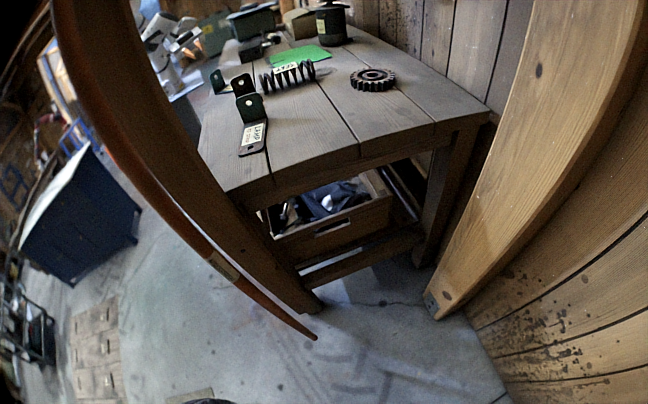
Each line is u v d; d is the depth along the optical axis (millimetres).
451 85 543
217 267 317
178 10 2669
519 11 293
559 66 200
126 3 84
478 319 944
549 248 484
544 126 268
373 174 846
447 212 829
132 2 325
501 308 755
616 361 303
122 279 1158
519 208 378
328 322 1069
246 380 905
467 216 547
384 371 942
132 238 1267
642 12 59
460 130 522
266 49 814
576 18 139
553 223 453
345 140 424
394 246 915
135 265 1223
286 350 995
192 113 1013
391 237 1301
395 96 508
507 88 431
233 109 529
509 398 817
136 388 771
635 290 264
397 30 689
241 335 1025
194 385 858
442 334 1018
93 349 826
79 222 867
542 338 568
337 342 1018
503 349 803
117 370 800
